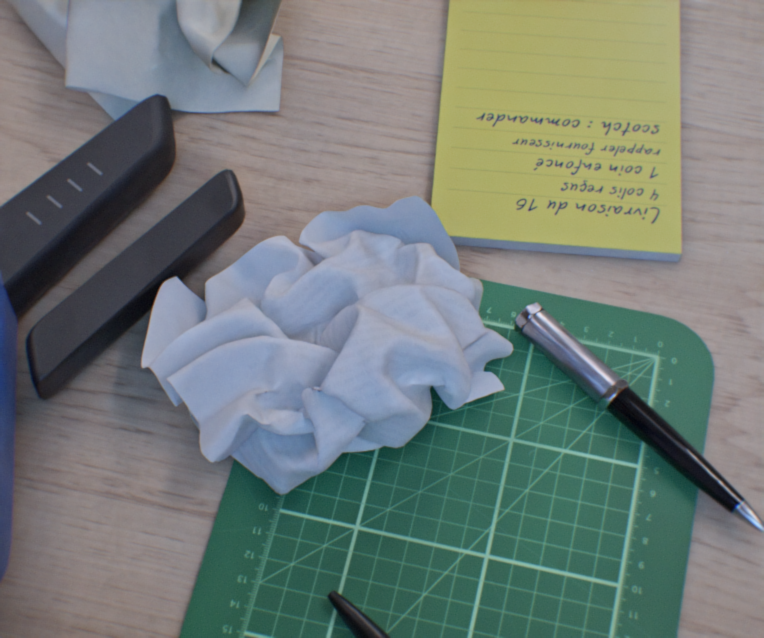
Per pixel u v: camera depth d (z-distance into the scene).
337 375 0.555
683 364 0.616
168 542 0.583
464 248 0.648
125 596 0.572
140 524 0.587
